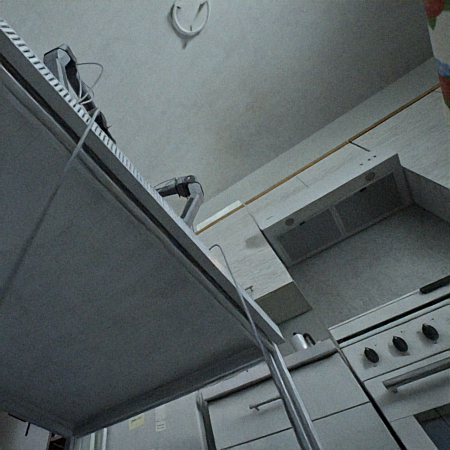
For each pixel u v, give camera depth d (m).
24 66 0.424
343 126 2.371
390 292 1.329
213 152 2.625
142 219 0.550
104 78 2.297
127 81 2.311
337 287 1.500
